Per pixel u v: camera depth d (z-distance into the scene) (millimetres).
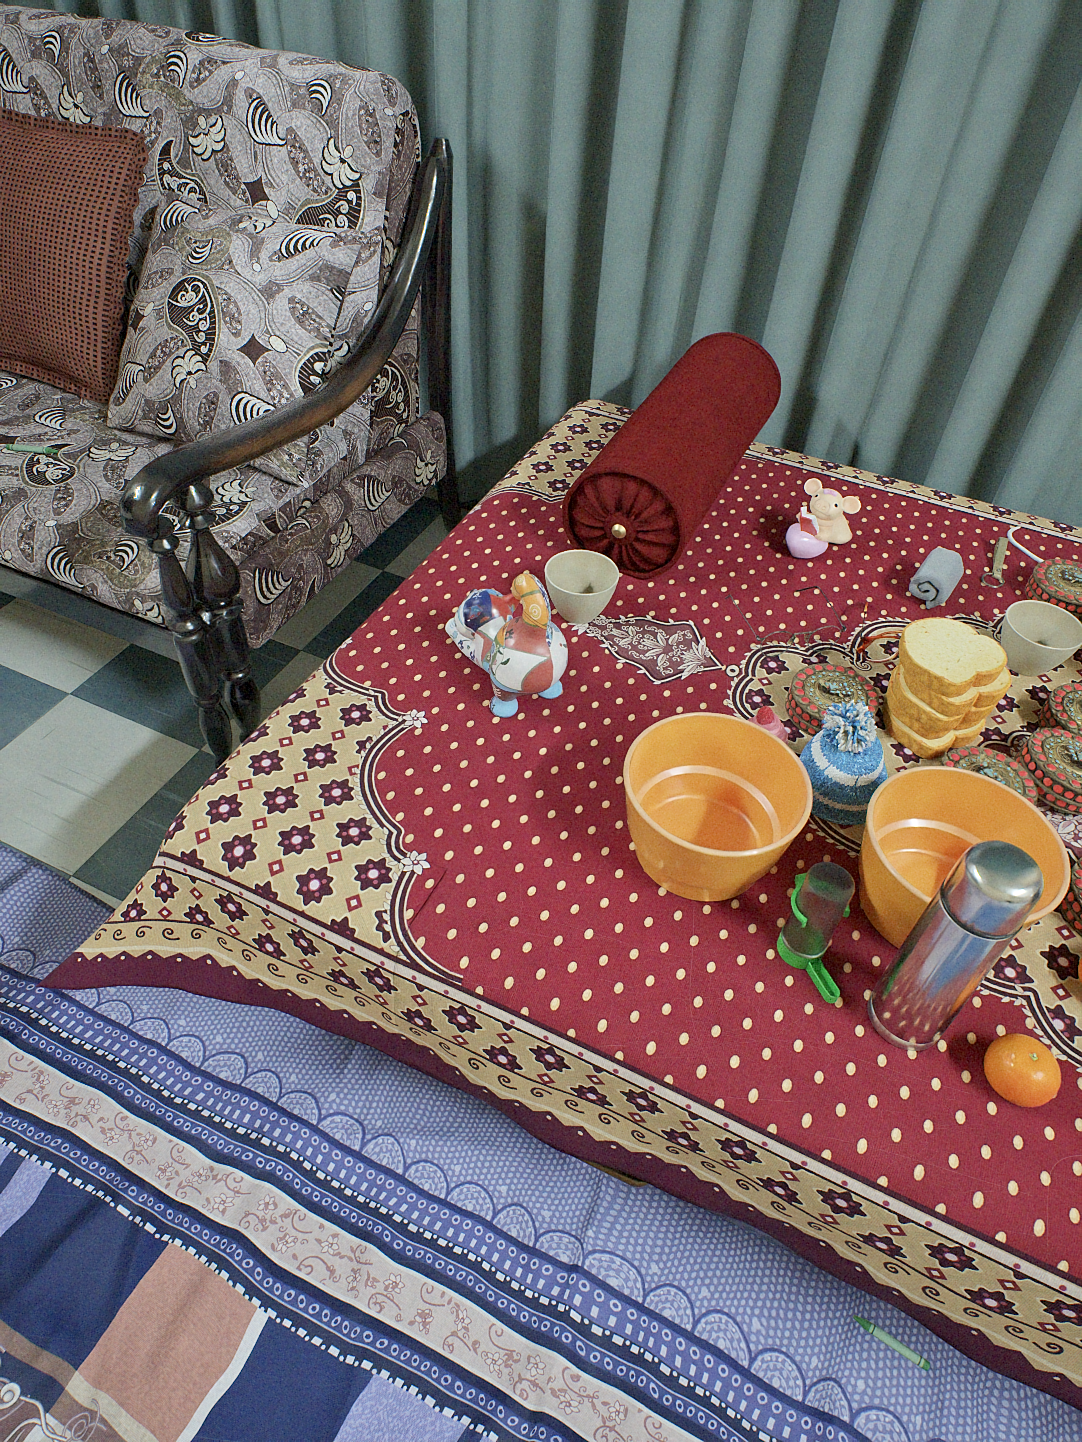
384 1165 1162
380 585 1988
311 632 1869
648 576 1340
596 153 1589
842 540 1424
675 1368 1028
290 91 1495
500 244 1728
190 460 1244
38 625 1843
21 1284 1050
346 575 2006
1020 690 1225
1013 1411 1015
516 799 1052
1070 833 1056
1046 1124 821
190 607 1346
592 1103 927
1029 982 919
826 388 1636
